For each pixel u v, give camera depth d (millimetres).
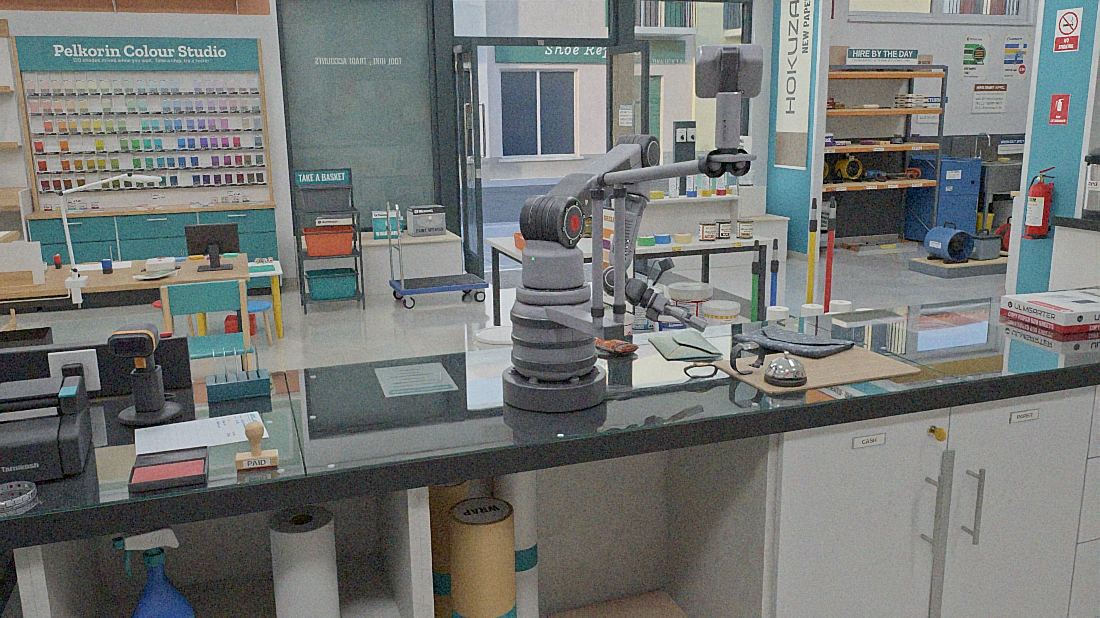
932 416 1822
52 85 7279
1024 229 6602
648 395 1778
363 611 1720
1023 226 6608
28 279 4393
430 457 1477
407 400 1768
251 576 1855
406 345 6136
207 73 7686
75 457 1383
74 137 7447
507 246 5305
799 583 1793
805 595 1804
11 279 4369
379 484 1432
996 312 2432
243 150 7904
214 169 7856
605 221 3683
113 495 1347
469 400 1763
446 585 1840
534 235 1657
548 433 1578
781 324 2336
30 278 4395
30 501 1330
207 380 1761
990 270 8329
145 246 7427
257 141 7887
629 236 1904
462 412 1694
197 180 7789
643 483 2142
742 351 2086
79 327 6785
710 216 5694
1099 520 2053
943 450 1850
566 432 1582
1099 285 4231
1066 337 2169
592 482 2095
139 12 7441
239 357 5894
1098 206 4289
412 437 1568
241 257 5228
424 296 7733
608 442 1557
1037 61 6370
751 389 1806
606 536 2137
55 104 7311
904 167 10292
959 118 10451
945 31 10145
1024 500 1959
